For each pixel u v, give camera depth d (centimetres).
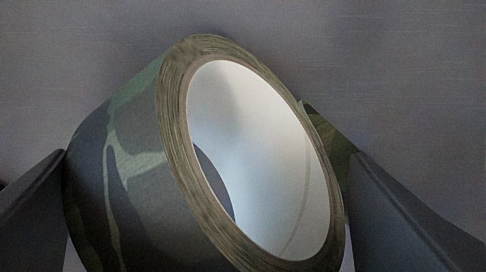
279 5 10.3
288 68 11.8
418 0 10.2
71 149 9.2
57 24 10.7
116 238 7.9
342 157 14.7
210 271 7.3
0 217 6.9
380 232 8.3
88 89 12.4
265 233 11.7
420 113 13.1
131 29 10.8
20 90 12.4
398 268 7.6
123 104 8.4
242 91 11.4
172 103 7.8
